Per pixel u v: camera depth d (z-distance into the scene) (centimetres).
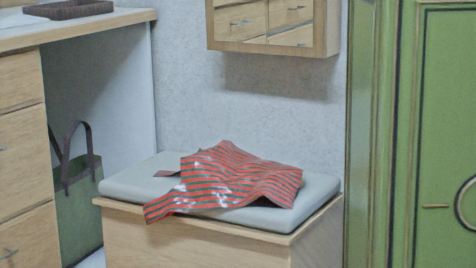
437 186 143.9
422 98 138.7
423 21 134.2
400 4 133.3
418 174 143.1
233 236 193.1
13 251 192.5
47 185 205.2
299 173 199.3
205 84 237.1
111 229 214.7
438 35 135.1
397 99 138.5
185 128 245.9
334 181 207.6
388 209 144.5
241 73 229.3
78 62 257.0
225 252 195.9
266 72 224.8
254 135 233.0
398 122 139.6
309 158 225.3
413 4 133.2
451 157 142.3
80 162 252.6
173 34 238.2
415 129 140.2
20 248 199.2
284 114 225.6
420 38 135.1
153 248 208.4
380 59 139.6
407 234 146.2
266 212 186.1
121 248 214.7
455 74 137.5
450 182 143.8
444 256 148.4
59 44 259.2
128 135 254.5
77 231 236.6
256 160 206.1
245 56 227.0
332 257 211.9
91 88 257.2
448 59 136.5
